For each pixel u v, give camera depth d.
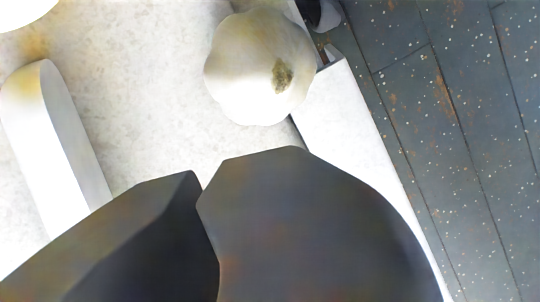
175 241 0.104
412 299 0.061
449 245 1.622
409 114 1.414
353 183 0.089
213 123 0.279
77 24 0.247
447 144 1.476
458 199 1.560
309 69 0.252
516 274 1.729
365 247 0.071
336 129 0.291
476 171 1.538
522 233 1.664
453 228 1.599
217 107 0.276
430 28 1.329
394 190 0.315
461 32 1.351
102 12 0.247
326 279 0.067
